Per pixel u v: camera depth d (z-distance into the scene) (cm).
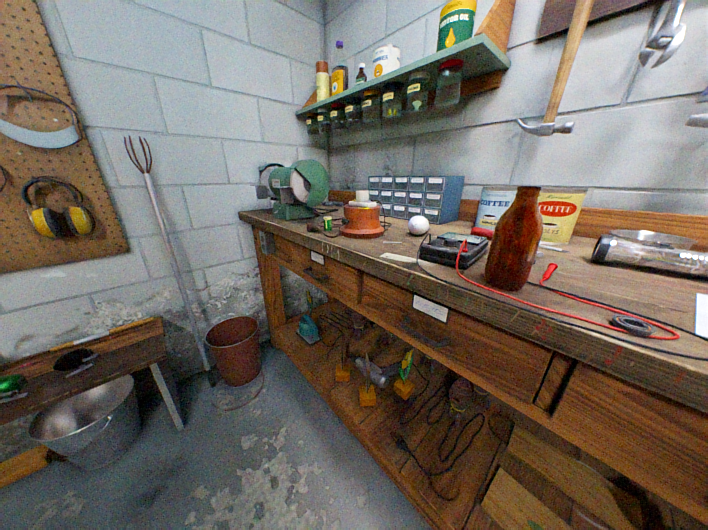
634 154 57.2
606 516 59.8
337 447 92.3
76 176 78.3
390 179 93.9
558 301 32.4
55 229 73.5
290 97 120.7
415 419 86.2
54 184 75.6
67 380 73.9
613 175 60.6
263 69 109.0
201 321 121.6
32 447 91.0
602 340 25.3
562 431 34.7
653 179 56.0
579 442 33.4
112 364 80.2
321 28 121.6
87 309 91.0
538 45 65.0
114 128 82.9
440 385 100.1
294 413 105.6
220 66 98.0
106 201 84.7
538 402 36.3
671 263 39.1
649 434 26.5
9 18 62.6
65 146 74.9
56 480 82.1
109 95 79.9
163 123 91.3
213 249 115.9
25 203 72.8
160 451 91.0
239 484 81.2
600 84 58.4
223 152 107.7
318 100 117.0
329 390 98.3
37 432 77.7
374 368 100.5
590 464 72.2
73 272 85.7
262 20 103.4
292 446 92.7
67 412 88.5
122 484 81.1
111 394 98.5
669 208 55.3
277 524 71.7
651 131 54.5
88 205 82.0
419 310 47.7
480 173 84.1
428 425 84.1
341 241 62.8
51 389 70.7
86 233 80.4
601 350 25.6
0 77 64.1
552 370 33.7
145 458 88.7
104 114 80.3
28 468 83.0
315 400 111.8
